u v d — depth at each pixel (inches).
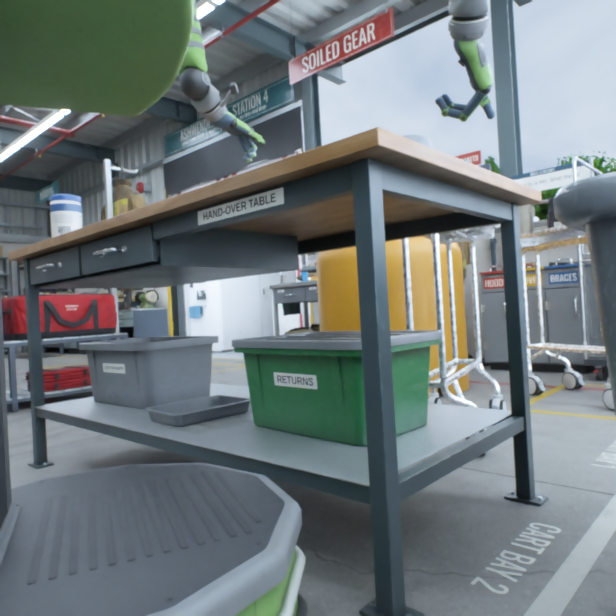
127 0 26.07
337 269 123.22
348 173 37.06
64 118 326.19
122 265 59.82
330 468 40.65
